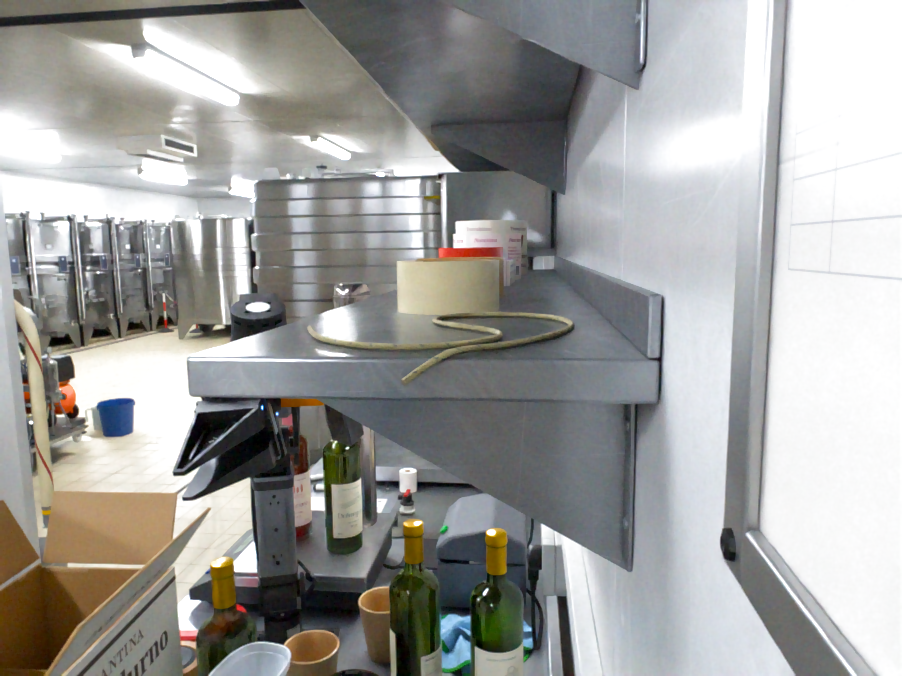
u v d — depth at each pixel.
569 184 1.185
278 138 8.394
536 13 0.424
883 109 0.116
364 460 1.405
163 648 0.742
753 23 0.170
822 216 0.140
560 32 0.424
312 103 6.404
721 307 0.243
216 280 11.653
